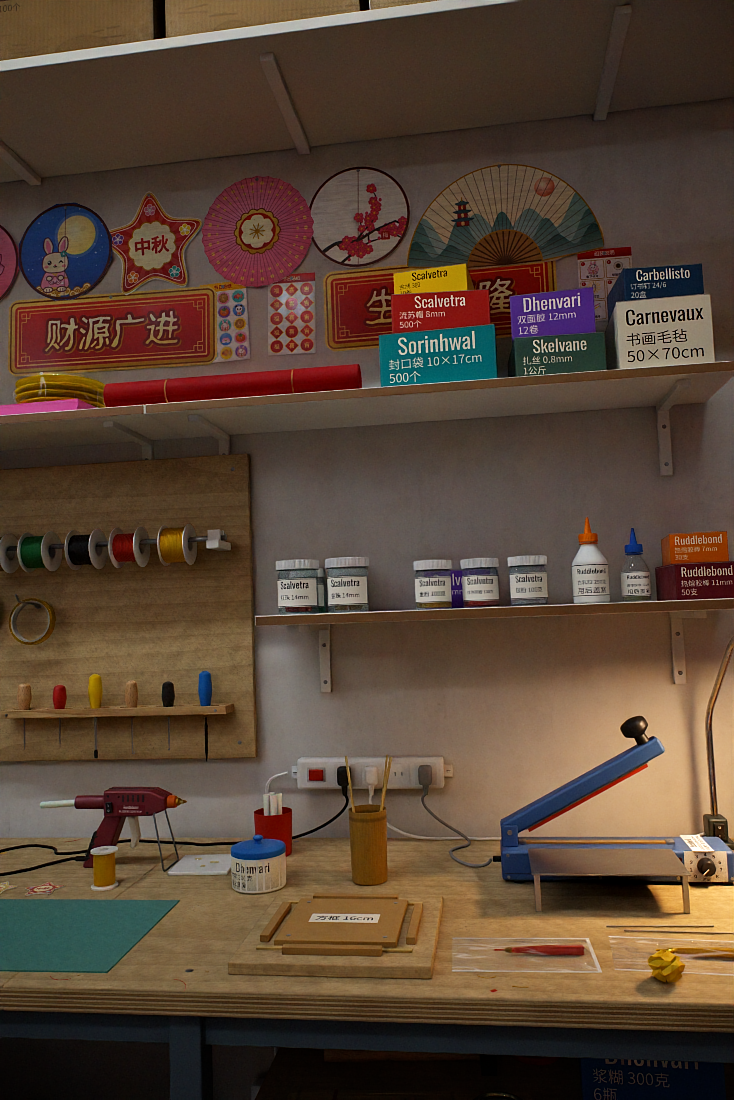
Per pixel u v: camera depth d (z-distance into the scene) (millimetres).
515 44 1408
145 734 1636
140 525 1668
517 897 1212
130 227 1739
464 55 1432
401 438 1631
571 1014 889
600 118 1607
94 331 1735
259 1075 1582
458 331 1435
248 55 1411
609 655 1547
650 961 933
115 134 1625
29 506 1705
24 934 1133
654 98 1573
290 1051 1426
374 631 1611
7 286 1769
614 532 1561
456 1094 1260
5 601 1697
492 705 1570
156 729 1634
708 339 1371
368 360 1651
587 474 1576
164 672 1640
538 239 1616
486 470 1603
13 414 1517
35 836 1678
